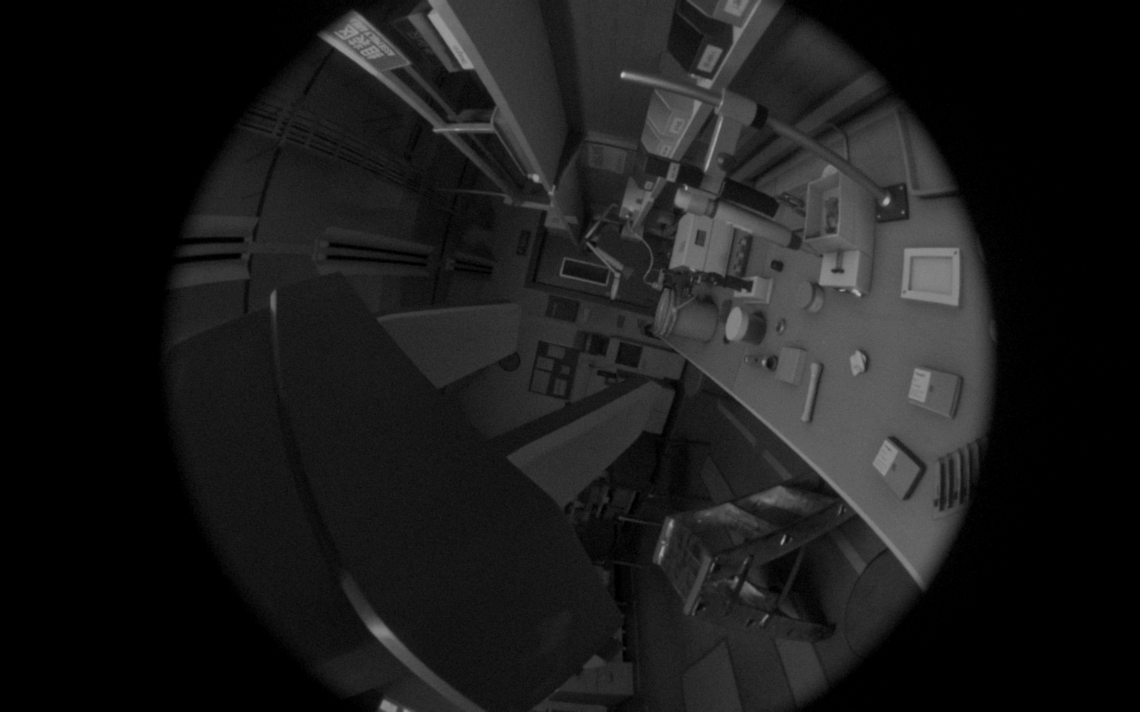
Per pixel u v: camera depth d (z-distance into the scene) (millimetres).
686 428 3218
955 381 156
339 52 810
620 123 776
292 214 1300
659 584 2470
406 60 427
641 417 90
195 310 683
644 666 1857
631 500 4135
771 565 1208
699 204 396
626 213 1339
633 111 686
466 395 4469
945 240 171
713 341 1097
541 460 53
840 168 281
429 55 1026
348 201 1814
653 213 1717
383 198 2016
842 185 331
